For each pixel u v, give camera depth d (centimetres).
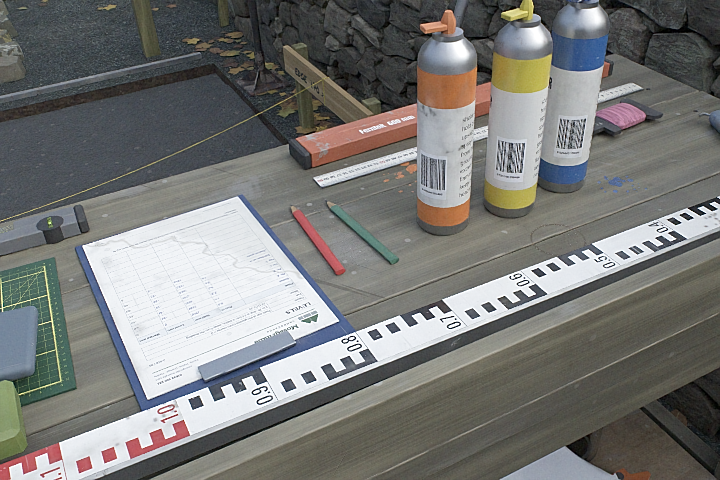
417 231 91.1
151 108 323.8
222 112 315.1
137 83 339.9
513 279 76.6
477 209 94.5
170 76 345.6
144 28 354.5
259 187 101.4
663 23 146.8
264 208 97.0
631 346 71.4
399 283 82.9
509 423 68.2
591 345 67.7
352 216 94.5
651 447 135.8
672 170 100.3
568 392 70.4
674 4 144.1
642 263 79.4
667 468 131.9
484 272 83.9
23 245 91.0
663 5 146.2
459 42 77.1
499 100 84.0
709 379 157.2
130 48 373.5
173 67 350.1
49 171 284.3
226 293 82.0
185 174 105.3
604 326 67.0
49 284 85.0
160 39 382.4
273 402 63.4
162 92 339.0
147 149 286.5
